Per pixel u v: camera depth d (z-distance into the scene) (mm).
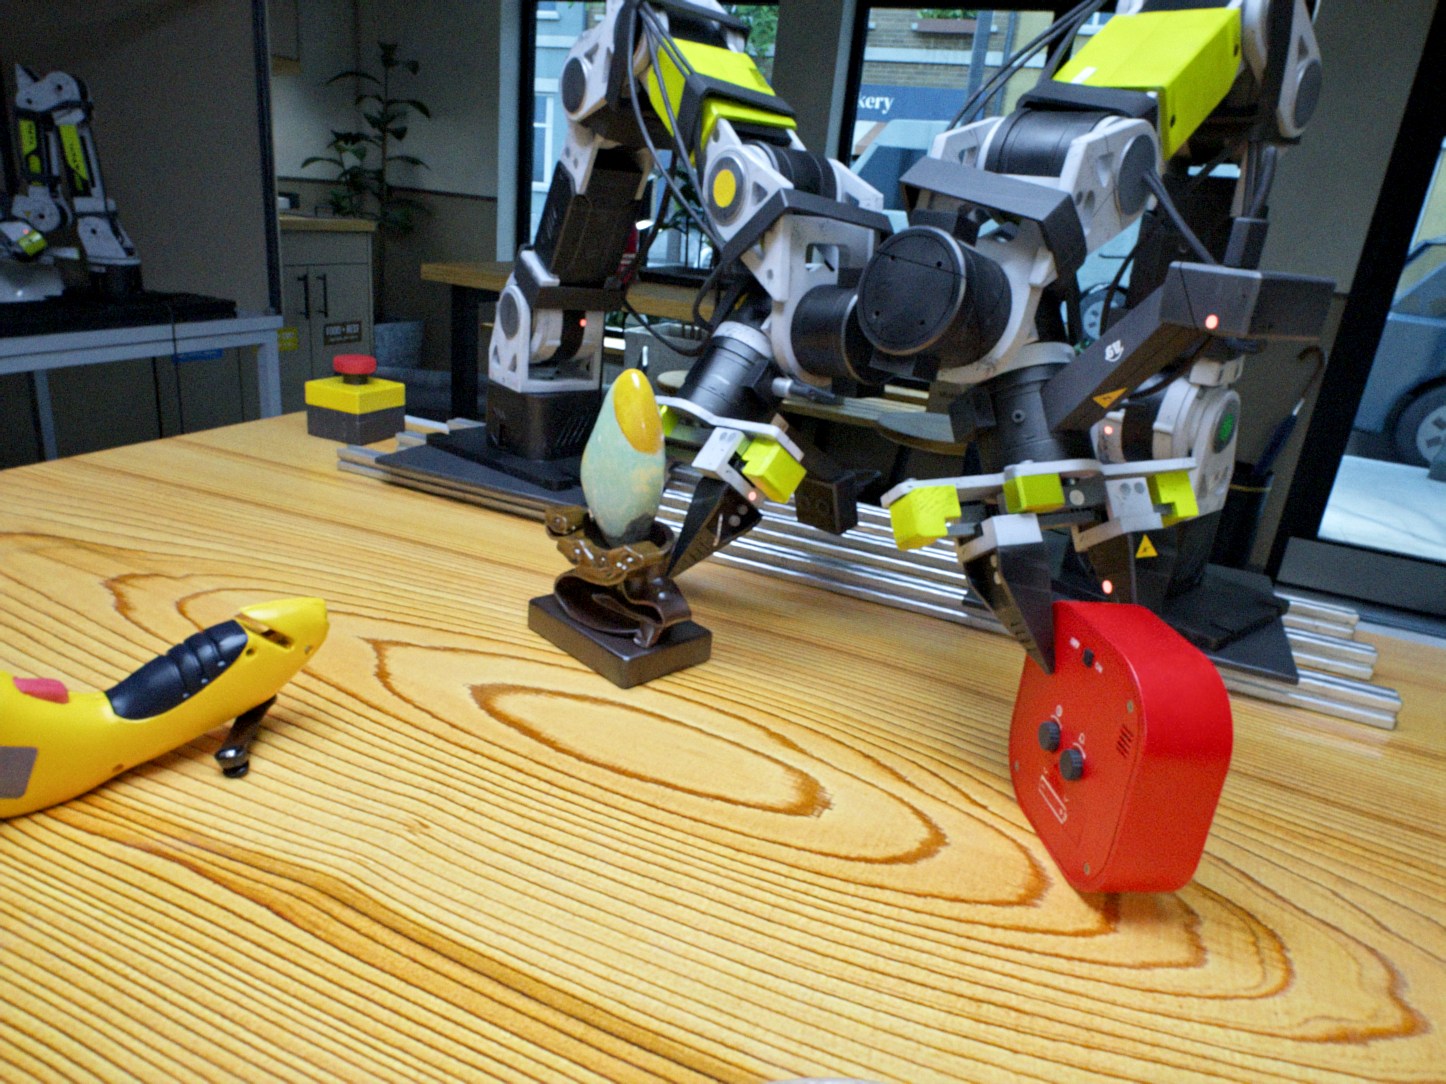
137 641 547
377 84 4404
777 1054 324
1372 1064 344
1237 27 493
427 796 438
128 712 417
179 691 427
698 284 1976
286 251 3609
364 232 3927
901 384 3902
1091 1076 328
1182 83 473
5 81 2455
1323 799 509
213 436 945
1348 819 493
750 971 357
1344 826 487
